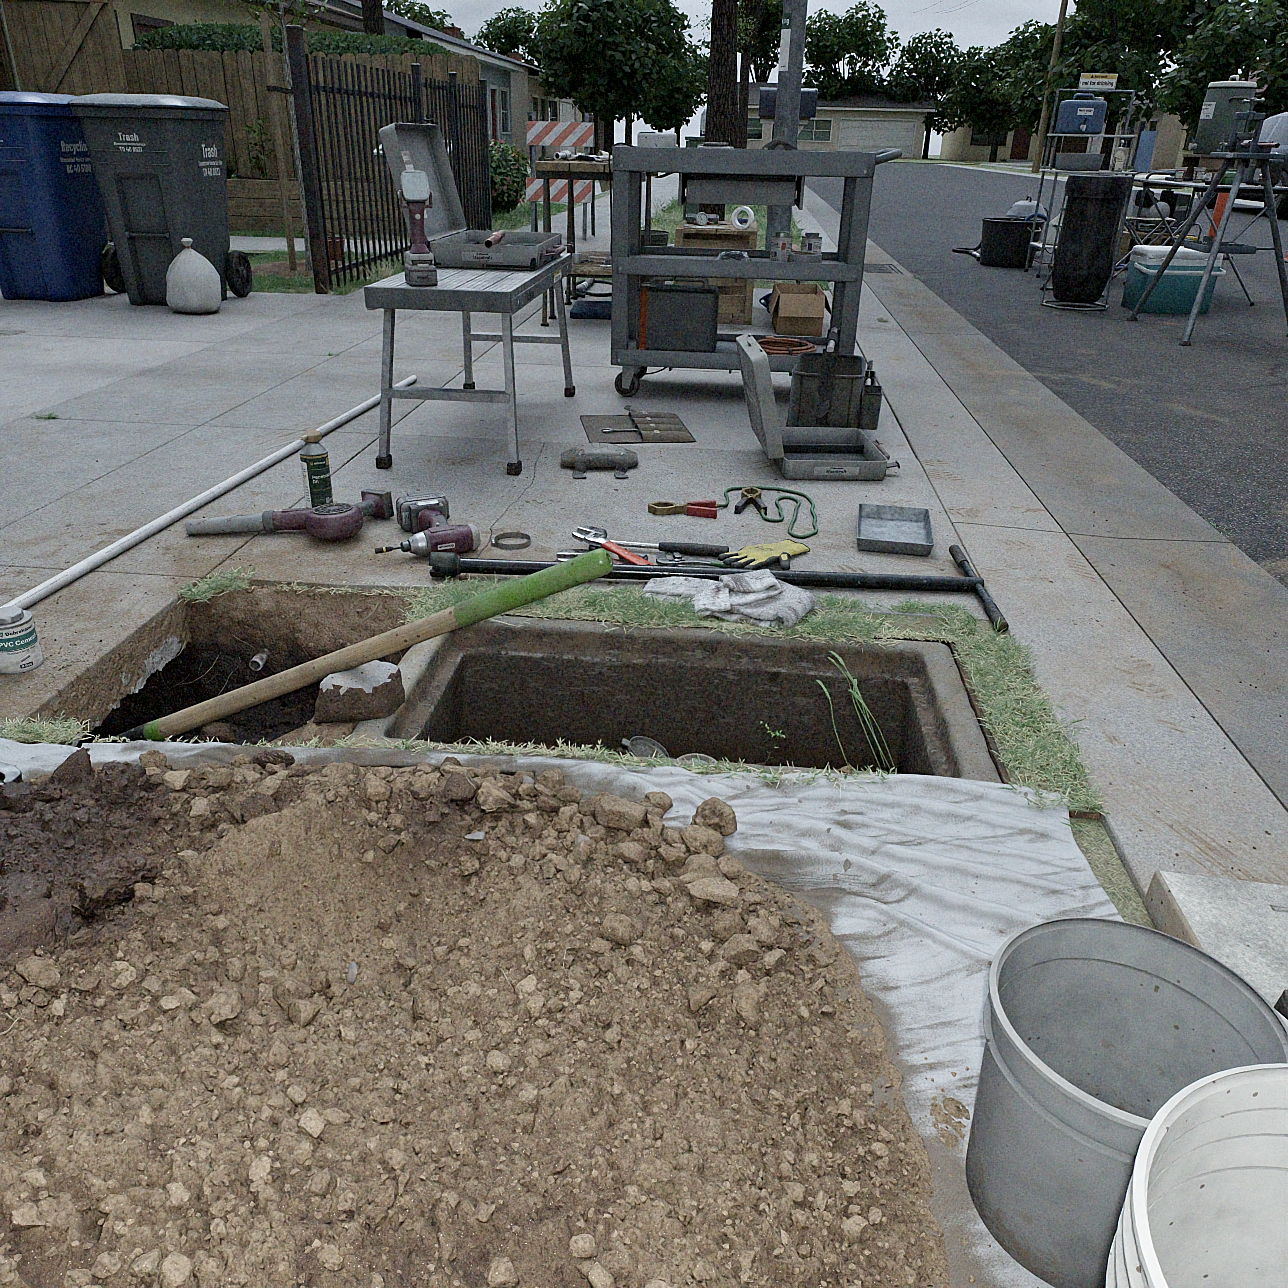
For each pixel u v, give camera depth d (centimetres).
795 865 139.1
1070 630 209.4
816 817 149.5
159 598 212.9
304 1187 79.7
